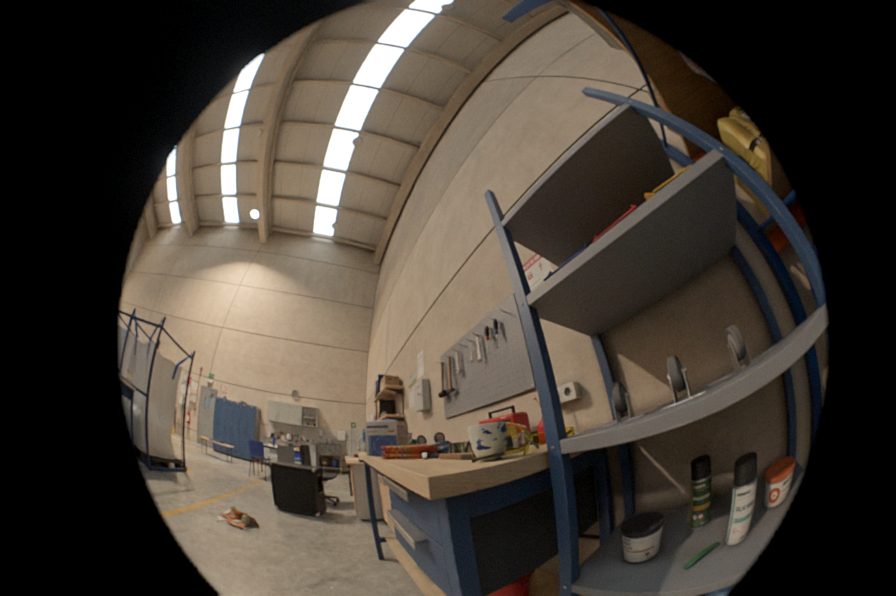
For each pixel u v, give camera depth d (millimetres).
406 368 2956
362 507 1839
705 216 240
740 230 254
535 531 403
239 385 4362
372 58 1909
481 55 2494
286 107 2170
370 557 995
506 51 2030
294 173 4936
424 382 2147
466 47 2149
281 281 6537
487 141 1985
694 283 462
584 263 415
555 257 846
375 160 5824
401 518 484
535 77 1242
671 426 228
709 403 180
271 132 2563
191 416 2478
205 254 3977
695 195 205
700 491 236
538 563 357
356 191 6816
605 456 607
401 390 2965
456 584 234
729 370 336
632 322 675
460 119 3639
